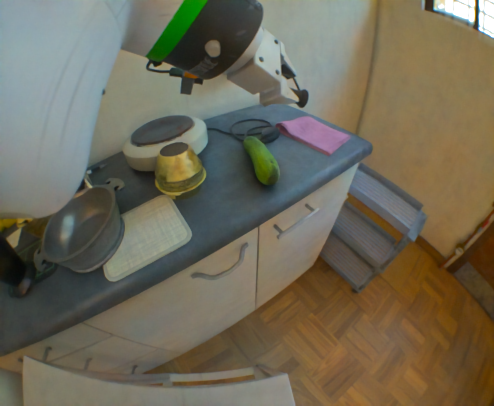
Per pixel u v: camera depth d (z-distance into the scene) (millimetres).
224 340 905
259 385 176
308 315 972
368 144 491
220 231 310
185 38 111
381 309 921
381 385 604
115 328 333
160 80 472
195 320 546
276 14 501
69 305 211
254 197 357
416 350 679
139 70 420
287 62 214
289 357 819
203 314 549
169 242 292
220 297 535
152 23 91
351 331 868
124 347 408
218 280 459
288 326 940
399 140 1069
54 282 234
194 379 658
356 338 834
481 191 633
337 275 1124
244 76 178
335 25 640
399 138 1063
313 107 906
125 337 379
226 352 858
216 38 118
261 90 202
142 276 259
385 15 660
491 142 483
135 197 374
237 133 526
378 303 952
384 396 551
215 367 800
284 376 182
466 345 535
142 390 164
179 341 601
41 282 230
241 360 825
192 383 734
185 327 540
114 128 475
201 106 598
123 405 143
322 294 1050
